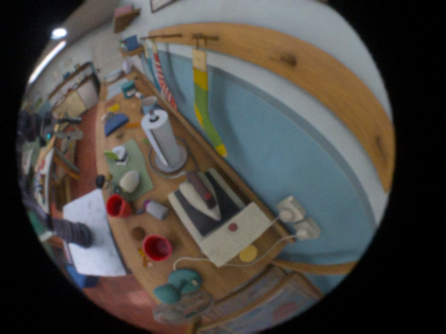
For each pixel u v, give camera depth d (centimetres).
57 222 25.6
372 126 6.0
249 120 34.3
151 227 47.7
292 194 31.6
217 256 25.9
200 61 27.0
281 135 27.1
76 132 19.9
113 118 89.2
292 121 22.7
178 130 80.2
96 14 72.2
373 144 6.4
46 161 78.0
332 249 17.8
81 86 219.9
